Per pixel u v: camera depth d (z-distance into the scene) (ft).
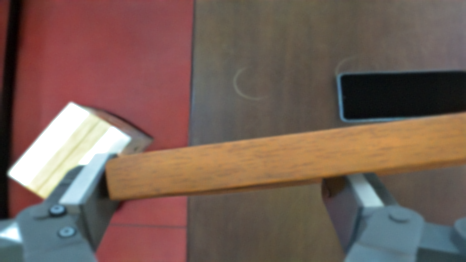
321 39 1.724
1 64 2.426
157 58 2.693
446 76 1.661
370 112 1.673
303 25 1.730
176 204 2.649
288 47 1.729
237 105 1.729
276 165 0.339
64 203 0.334
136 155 0.355
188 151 0.349
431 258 0.306
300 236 1.693
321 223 1.691
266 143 0.344
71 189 0.356
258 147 0.344
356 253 0.253
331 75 1.715
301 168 0.337
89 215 0.348
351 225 0.358
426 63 1.698
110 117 2.520
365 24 1.718
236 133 1.724
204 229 1.713
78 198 0.342
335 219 0.410
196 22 1.753
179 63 2.685
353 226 0.353
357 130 0.338
